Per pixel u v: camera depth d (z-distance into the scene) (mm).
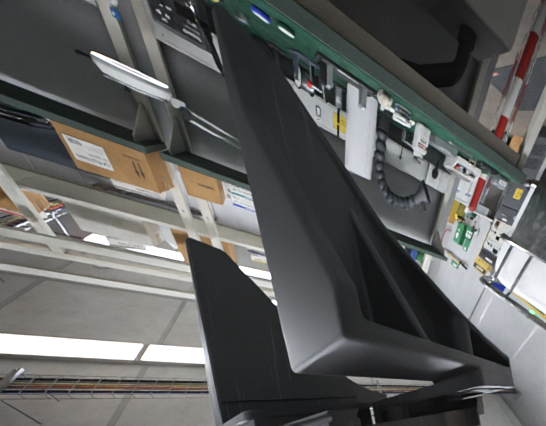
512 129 2936
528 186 1013
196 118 996
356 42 627
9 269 920
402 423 70
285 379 110
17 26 759
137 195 3689
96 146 837
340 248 54
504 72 1935
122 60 827
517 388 3735
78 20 781
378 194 1391
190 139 1032
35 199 1136
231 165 1125
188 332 2542
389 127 1197
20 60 799
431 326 84
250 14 664
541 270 1071
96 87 877
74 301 2295
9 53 786
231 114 1016
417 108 735
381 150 1150
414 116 822
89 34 803
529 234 1040
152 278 2920
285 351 111
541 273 1074
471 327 84
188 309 2779
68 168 3352
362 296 57
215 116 1007
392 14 957
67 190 1136
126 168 892
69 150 829
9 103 714
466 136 823
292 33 613
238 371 95
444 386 80
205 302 88
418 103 727
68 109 826
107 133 806
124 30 816
